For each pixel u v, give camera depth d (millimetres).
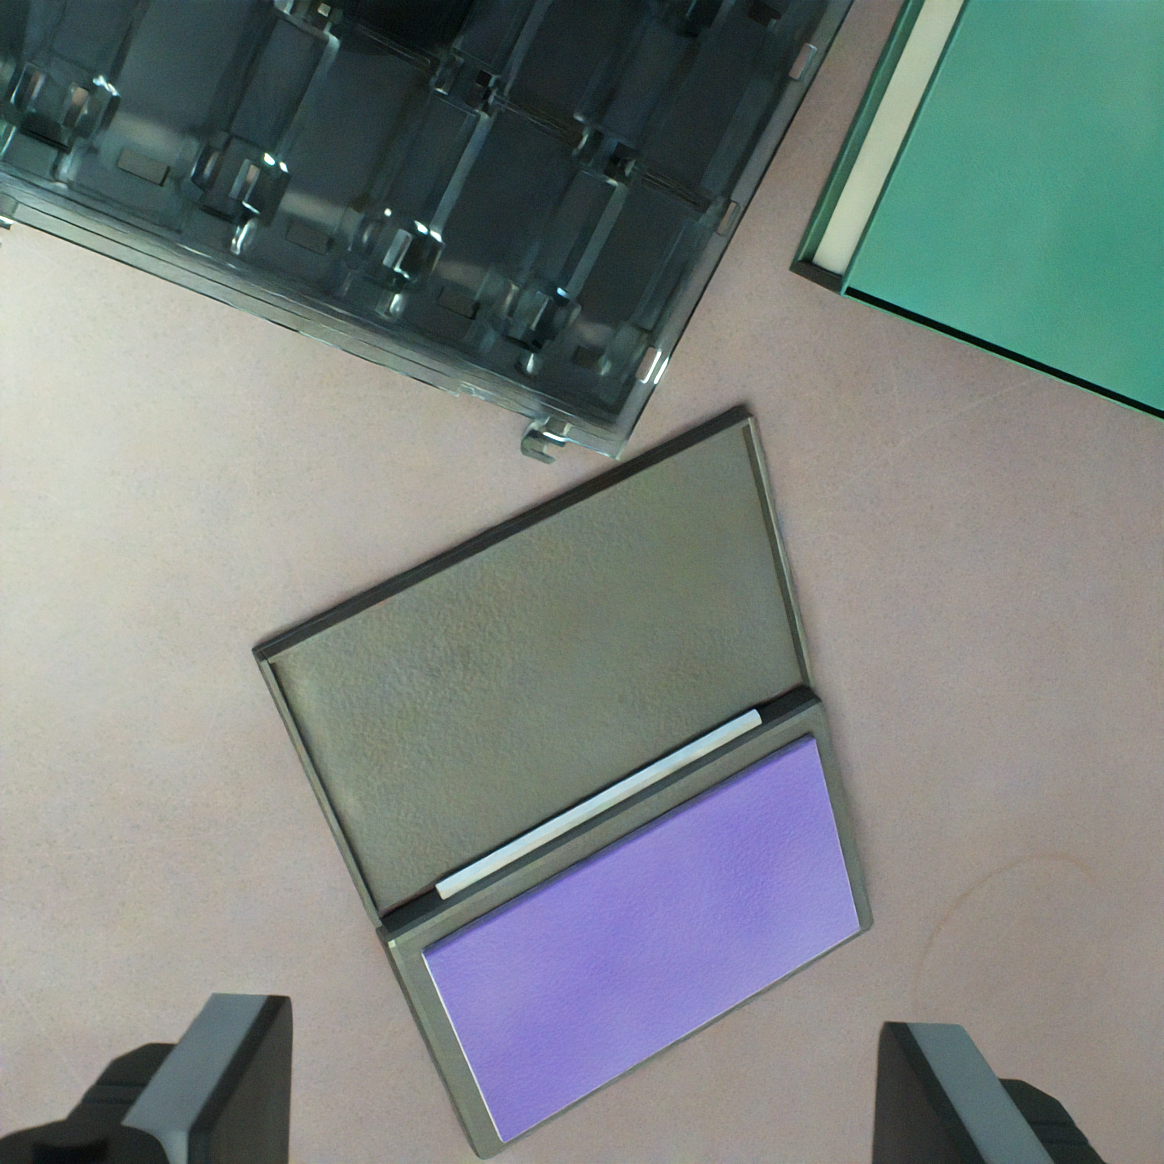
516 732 378
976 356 396
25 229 295
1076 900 487
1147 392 397
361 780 365
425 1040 394
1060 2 346
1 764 330
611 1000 407
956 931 470
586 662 379
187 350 315
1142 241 379
